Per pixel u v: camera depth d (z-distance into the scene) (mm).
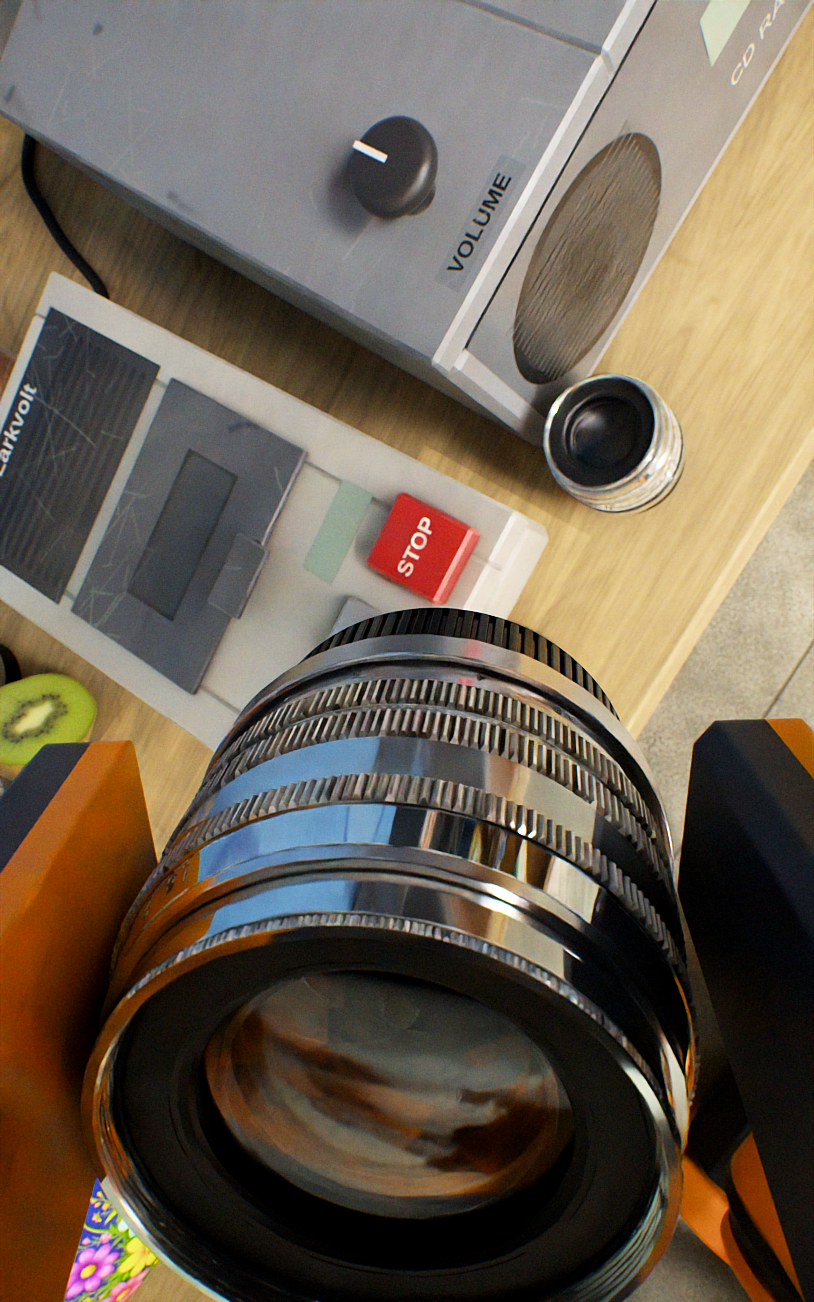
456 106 311
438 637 91
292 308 479
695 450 393
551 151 298
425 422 445
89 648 458
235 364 492
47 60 387
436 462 442
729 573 391
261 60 344
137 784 88
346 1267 79
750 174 389
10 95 394
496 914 63
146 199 365
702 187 388
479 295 309
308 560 408
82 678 528
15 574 479
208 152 352
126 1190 75
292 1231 79
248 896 66
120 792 83
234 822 71
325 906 62
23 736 489
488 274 307
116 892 82
